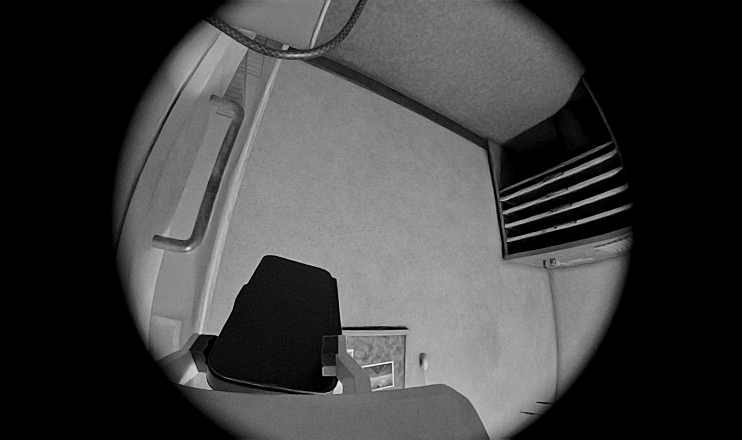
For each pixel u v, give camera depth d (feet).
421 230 3.512
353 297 2.687
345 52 3.541
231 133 0.768
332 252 2.730
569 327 4.368
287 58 0.743
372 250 2.998
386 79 4.006
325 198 2.899
